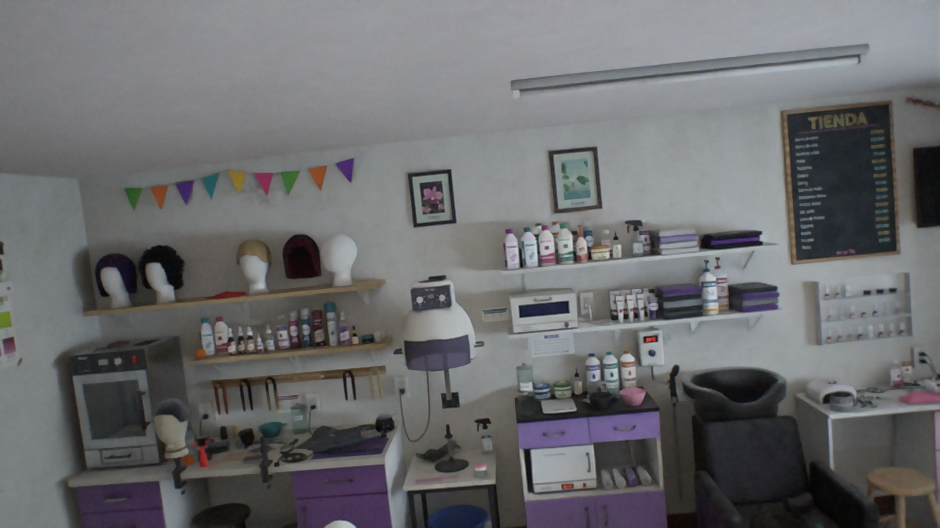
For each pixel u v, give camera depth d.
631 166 3.706
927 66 2.852
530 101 2.795
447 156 3.749
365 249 3.817
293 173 3.784
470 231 3.780
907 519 3.662
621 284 3.765
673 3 1.550
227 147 3.228
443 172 3.739
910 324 3.660
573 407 3.476
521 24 1.607
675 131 3.678
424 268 3.810
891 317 3.648
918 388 3.602
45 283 3.496
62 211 3.692
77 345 3.711
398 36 1.603
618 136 3.695
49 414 3.426
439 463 3.616
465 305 3.817
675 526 3.864
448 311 3.409
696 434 3.664
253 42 1.522
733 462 3.239
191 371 3.930
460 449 3.892
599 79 2.284
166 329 3.915
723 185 3.690
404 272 3.818
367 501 3.360
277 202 3.818
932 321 3.699
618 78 2.290
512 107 2.910
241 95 2.080
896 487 3.158
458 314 3.434
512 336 3.577
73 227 3.777
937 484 3.368
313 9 1.338
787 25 1.871
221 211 3.838
